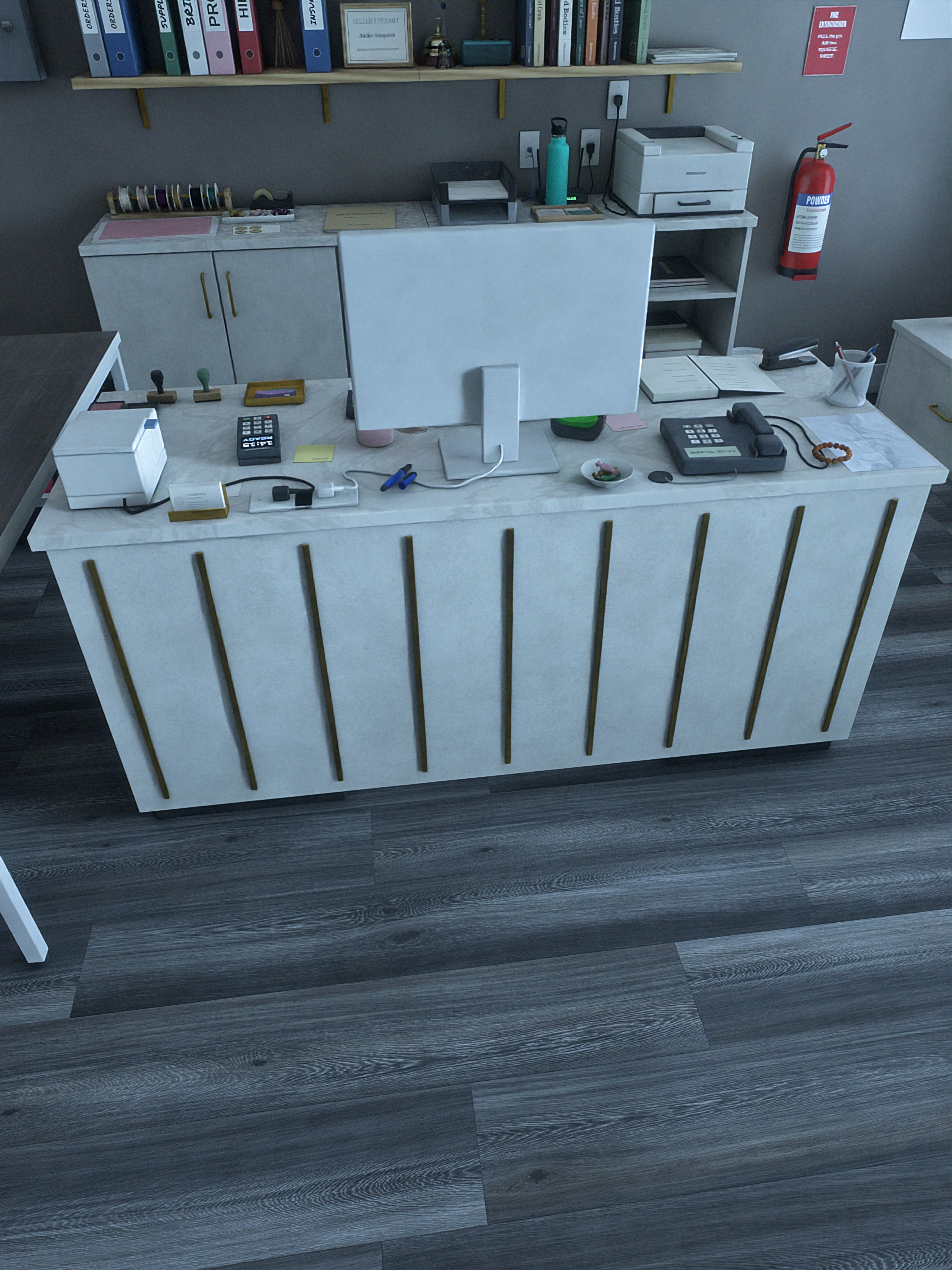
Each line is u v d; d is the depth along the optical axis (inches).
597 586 70.80
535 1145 59.26
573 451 71.15
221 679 71.45
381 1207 56.45
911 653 99.62
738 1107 61.08
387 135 123.67
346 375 125.07
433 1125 60.32
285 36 115.47
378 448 71.88
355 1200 56.78
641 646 75.17
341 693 73.95
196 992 68.12
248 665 70.97
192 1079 62.91
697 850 78.31
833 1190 57.01
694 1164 58.27
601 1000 67.31
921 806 82.07
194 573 65.30
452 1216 56.02
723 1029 65.44
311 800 82.73
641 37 112.88
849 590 74.47
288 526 63.55
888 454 70.14
